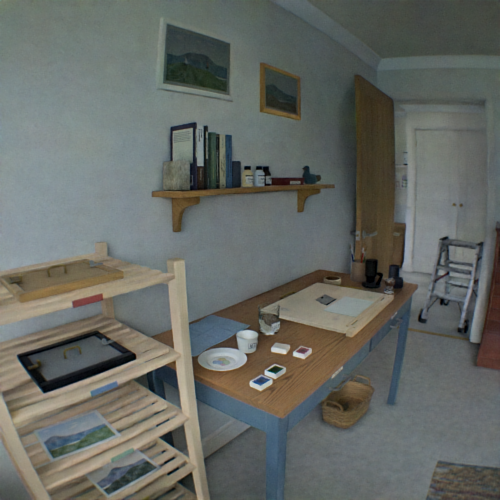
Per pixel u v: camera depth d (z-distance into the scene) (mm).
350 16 1934
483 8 1444
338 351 1158
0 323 499
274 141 1777
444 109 4303
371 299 1589
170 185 1189
